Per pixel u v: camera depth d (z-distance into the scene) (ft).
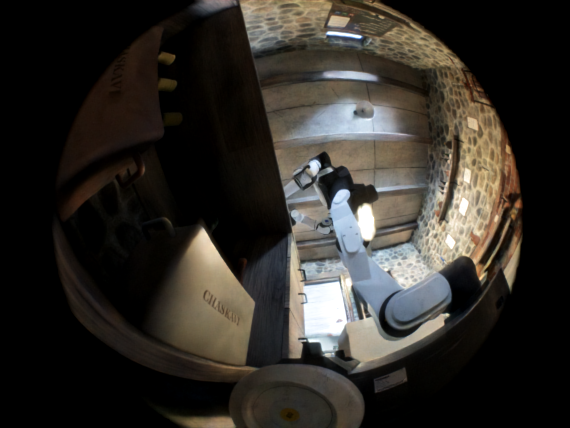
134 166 1.305
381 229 10.265
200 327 0.521
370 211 9.629
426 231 8.439
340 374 0.375
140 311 0.270
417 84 3.932
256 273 1.926
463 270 0.586
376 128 6.544
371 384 0.272
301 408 0.224
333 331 27.951
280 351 1.006
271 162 1.948
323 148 7.567
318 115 6.548
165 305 0.382
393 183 8.323
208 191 2.206
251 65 1.158
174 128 1.585
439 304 0.567
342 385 0.264
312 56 4.446
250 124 1.656
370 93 5.373
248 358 0.950
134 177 0.481
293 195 9.253
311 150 7.675
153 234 0.783
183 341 0.377
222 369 0.366
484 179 2.051
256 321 1.325
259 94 1.423
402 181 8.158
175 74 1.021
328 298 16.696
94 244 0.628
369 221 8.693
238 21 0.549
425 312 0.612
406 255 9.918
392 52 2.520
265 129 1.696
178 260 0.538
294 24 1.878
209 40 0.740
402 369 0.250
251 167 1.991
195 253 0.662
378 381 0.268
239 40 0.852
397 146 6.916
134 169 1.313
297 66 4.921
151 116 0.350
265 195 2.227
